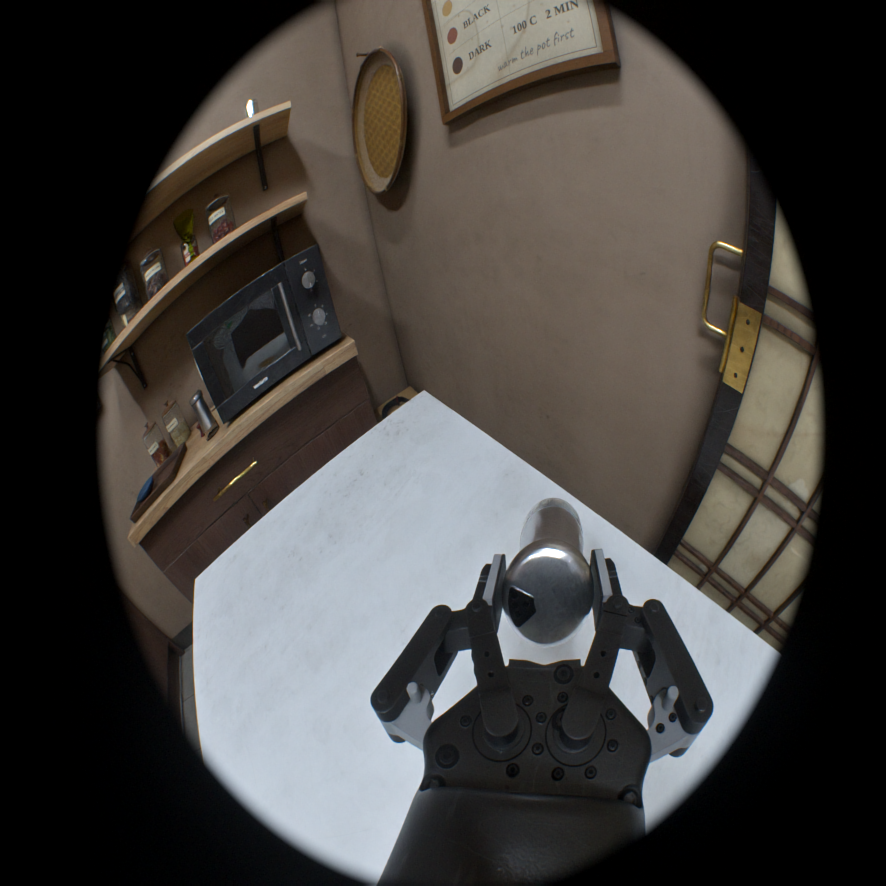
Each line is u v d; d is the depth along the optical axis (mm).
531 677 83
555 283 489
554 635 126
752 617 226
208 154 372
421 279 897
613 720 57
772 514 191
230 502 641
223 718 202
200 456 527
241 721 209
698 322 280
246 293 527
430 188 642
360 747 217
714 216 191
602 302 420
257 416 625
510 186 456
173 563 500
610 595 108
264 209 703
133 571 540
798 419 135
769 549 198
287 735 213
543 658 272
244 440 636
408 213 780
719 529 289
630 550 333
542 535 164
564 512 208
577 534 183
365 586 381
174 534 497
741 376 199
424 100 479
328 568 409
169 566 488
